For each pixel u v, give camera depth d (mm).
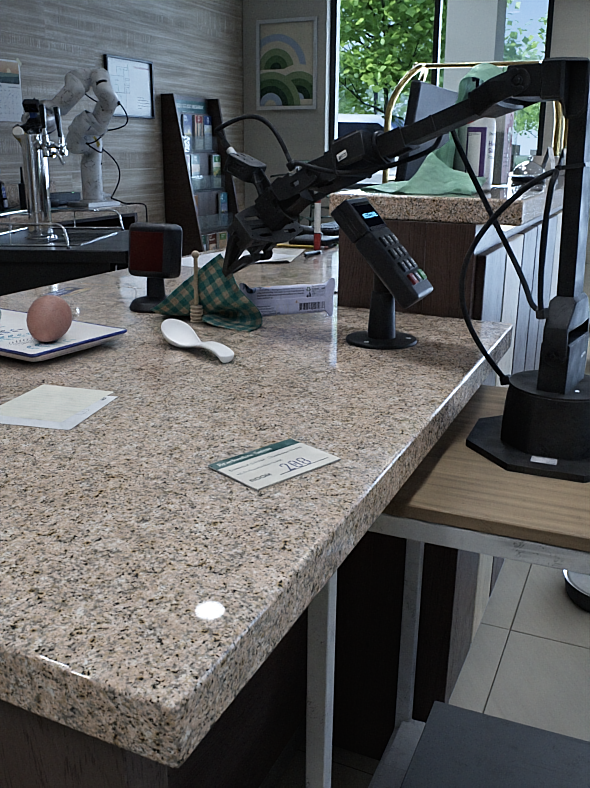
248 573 485
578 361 908
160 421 757
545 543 742
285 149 1043
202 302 1193
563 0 4542
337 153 966
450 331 1145
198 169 4962
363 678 1470
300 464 650
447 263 1224
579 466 864
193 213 4783
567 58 786
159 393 844
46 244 2226
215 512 567
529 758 1185
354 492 602
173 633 424
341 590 1435
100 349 1029
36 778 465
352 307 1317
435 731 1244
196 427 741
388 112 4489
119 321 1198
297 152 5520
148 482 618
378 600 1406
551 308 872
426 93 2207
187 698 376
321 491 604
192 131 4958
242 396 836
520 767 1167
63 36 3838
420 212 1220
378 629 1424
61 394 835
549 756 1188
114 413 779
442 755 1193
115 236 2549
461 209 1192
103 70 3329
